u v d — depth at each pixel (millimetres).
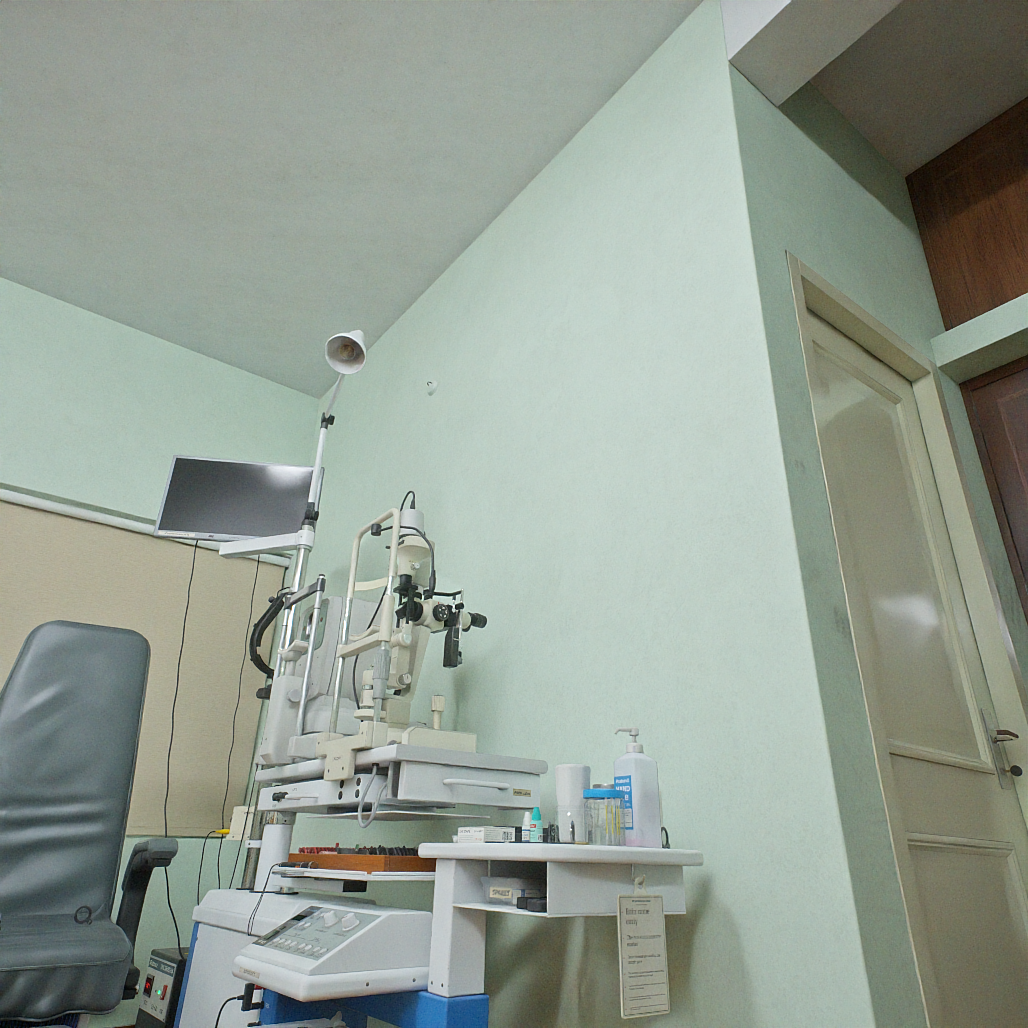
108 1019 2814
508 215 2932
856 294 2118
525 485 2292
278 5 2302
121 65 2495
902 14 2290
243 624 3643
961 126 2623
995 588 2014
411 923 1344
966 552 2058
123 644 2310
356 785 1568
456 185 2878
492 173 2824
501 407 2550
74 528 3330
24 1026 1516
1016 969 1556
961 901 1517
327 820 2720
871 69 2442
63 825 2028
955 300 2501
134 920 2028
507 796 1591
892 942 1226
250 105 2604
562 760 1818
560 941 1665
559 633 1962
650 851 1235
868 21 1984
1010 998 1506
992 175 2528
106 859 2035
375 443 3390
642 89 2393
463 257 3175
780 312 1770
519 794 1611
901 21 2308
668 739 1577
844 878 1219
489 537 2376
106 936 1656
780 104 2235
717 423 1719
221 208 3018
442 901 1334
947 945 1435
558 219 2598
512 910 1186
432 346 3176
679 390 1853
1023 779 1816
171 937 3006
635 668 1709
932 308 2506
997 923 1572
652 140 2265
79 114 2664
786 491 1514
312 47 2413
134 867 2012
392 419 3307
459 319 3031
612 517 1921
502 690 2092
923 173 2748
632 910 1189
